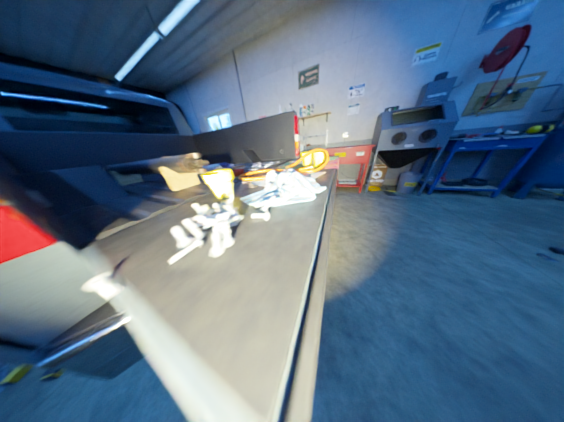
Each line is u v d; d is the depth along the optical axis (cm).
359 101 229.1
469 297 79.1
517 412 45.4
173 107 188.1
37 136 100.2
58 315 23.7
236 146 183.4
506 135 156.7
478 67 164.8
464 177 220.3
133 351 30.1
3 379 64.8
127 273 18.2
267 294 13.7
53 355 22.2
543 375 51.5
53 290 23.0
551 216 136.0
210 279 16.0
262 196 41.0
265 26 224.1
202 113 384.7
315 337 10.3
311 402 7.8
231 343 10.4
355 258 114.4
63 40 200.3
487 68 155.6
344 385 55.2
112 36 206.0
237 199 42.1
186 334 11.2
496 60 146.6
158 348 11.1
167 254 21.1
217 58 286.2
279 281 14.9
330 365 60.7
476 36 155.2
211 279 16.0
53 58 229.5
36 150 100.6
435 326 69.0
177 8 176.5
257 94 294.3
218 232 17.7
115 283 17.7
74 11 165.2
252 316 12.0
